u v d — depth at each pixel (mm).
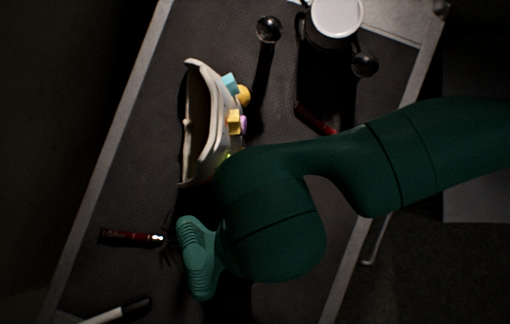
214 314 753
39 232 1039
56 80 849
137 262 756
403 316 1360
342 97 758
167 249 752
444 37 937
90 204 756
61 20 786
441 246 1363
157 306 754
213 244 505
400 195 340
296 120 758
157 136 759
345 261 751
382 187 332
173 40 762
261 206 336
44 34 752
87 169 1180
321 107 758
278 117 758
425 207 1046
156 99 761
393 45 759
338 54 759
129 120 760
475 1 1376
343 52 759
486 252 1361
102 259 756
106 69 1052
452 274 1361
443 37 937
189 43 762
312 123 758
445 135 329
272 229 331
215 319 753
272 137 758
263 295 753
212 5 763
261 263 333
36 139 861
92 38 925
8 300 1017
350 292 1363
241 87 744
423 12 759
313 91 759
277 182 342
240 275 494
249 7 762
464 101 341
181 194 757
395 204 343
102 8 917
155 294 754
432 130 331
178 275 755
